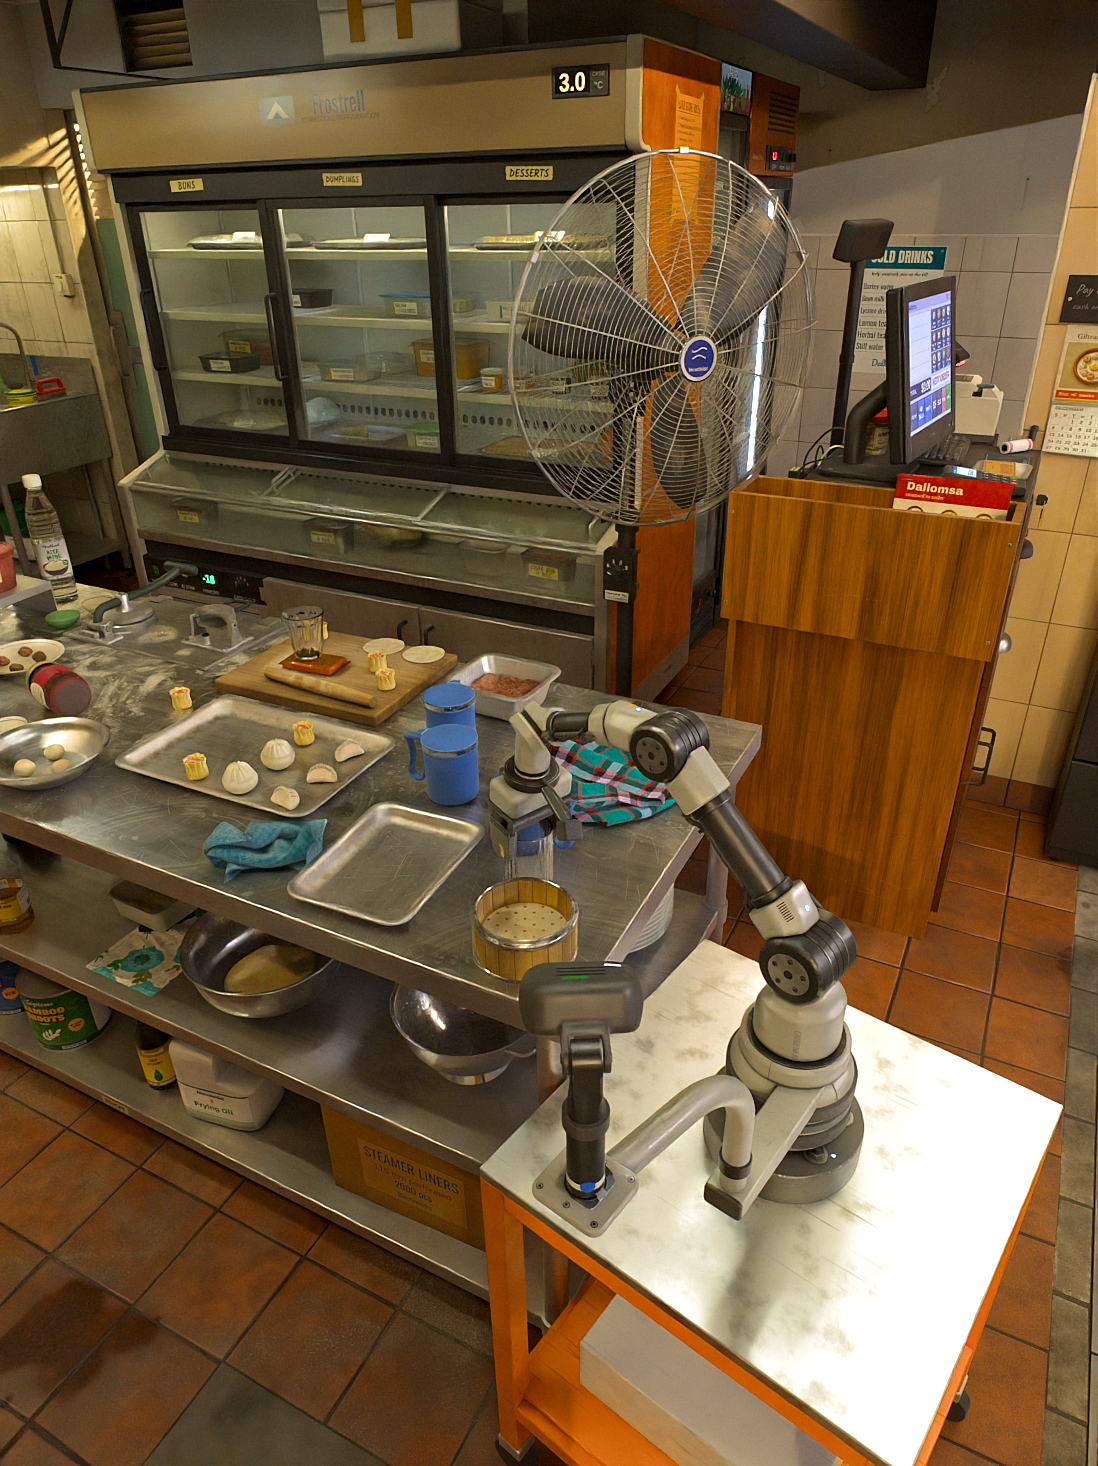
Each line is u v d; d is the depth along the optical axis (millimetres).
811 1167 1038
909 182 4018
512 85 2496
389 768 1591
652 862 1354
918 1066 1214
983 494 1933
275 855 1342
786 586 2051
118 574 4977
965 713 2126
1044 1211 1777
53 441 4384
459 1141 1403
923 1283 970
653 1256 1001
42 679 1747
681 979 1358
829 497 2077
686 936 1787
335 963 1611
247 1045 1570
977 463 2148
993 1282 1294
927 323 1999
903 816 2305
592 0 3309
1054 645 2679
